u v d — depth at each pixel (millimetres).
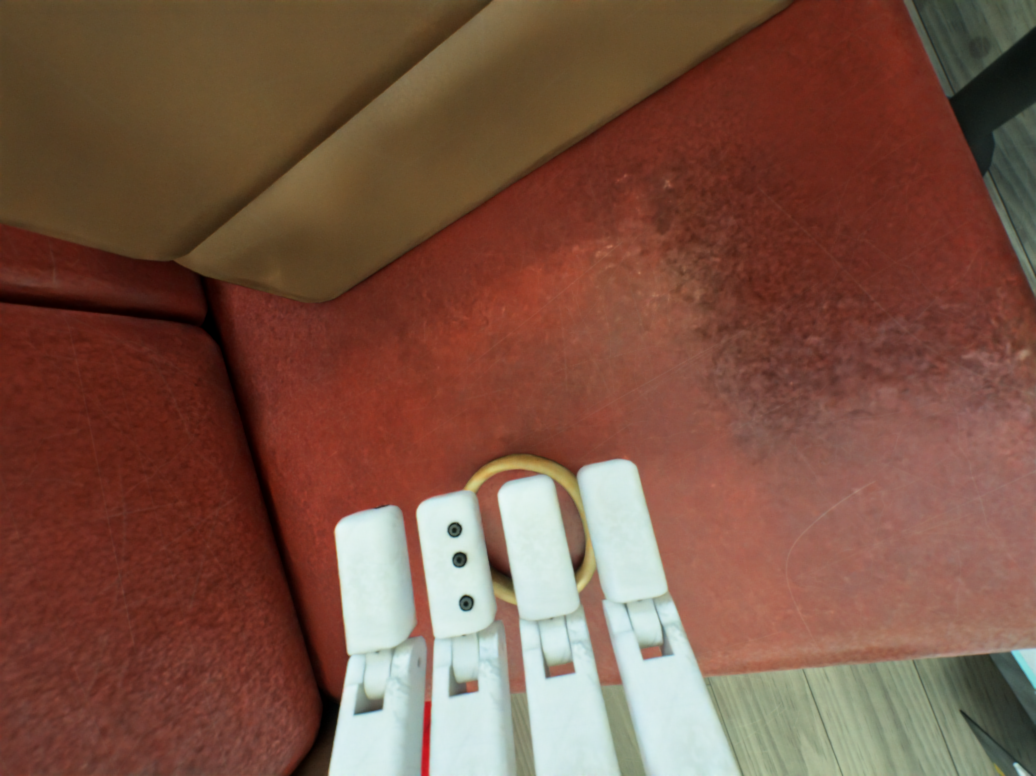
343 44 83
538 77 111
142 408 170
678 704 59
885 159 127
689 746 55
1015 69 324
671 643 64
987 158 444
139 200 98
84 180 88
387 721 63
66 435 146
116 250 112
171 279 199
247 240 128
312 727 191
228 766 156
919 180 125
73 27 65
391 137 111
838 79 131
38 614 126
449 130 117
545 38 100
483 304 176
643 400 155
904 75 127
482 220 174
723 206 143
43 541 132
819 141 133
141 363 175
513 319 171
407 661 70
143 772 135
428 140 117
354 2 77
